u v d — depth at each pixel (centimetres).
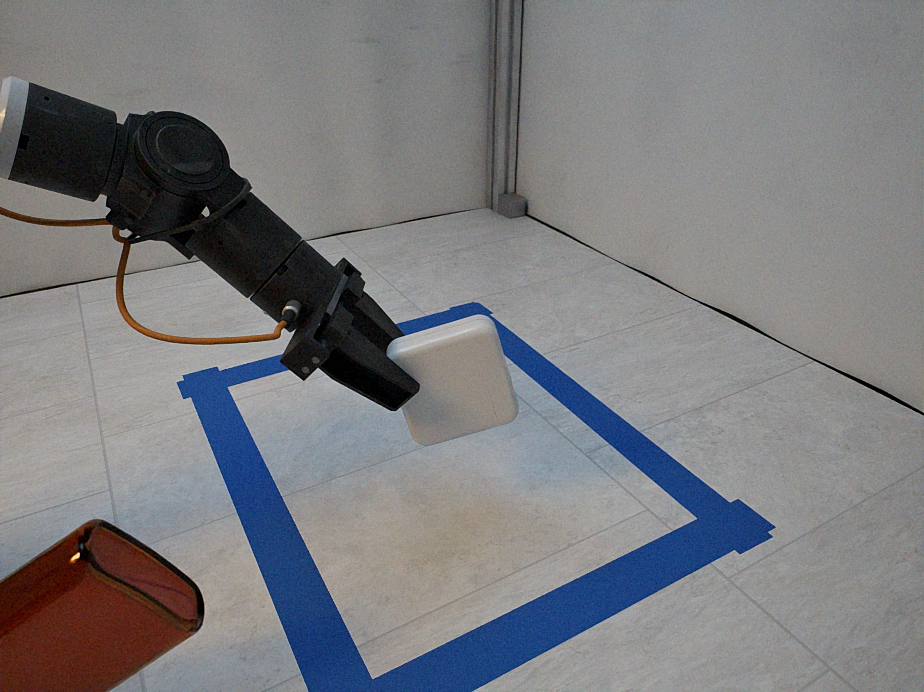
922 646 46.4
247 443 66.2
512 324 87.9
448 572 52.2
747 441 66.3
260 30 97.0
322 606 49.4
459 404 50.4
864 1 65.6
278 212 110.2
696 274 92.9
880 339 73.0
